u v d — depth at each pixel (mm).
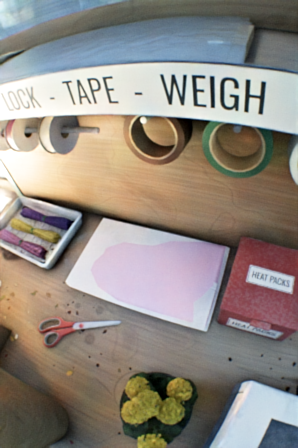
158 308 541
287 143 351
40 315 587
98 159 568
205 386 432
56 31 352
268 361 436
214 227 594
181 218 619
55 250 661
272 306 411
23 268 689
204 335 501
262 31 232
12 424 206
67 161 619
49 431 305
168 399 273
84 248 700
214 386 429
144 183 573
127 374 473
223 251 603
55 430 332
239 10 239
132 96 143
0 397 213
